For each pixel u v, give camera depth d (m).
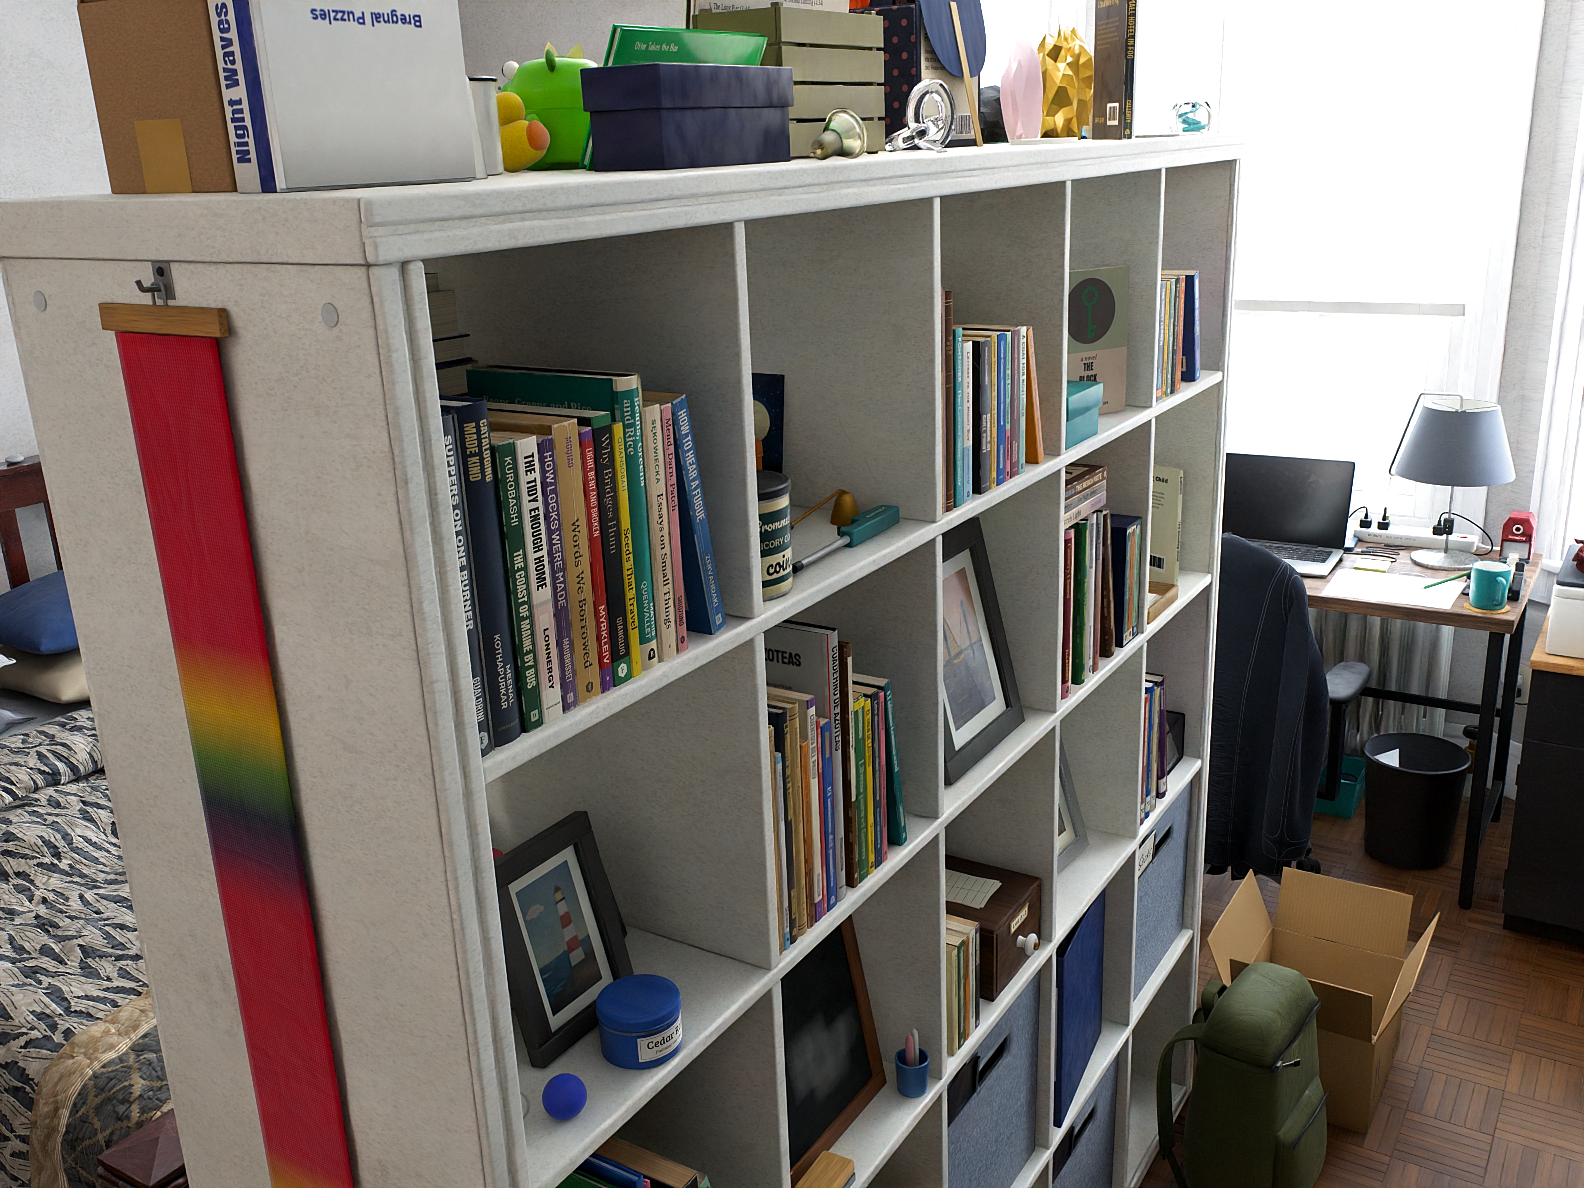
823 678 1.383
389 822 0.970
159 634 1.053
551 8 4.230
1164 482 2.369
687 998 1.305
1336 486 3.706
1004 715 1.827
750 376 1.178
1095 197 2.035
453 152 1.030
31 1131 2.032
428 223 0.857
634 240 1.186
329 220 0.831
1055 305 1.744
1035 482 1.824
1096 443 1.894
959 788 1.699
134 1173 1.756
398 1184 1.092
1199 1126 2.433
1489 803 3.696
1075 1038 2.201
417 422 0.875
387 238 0.828
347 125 0.955
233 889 1.083
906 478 1.518
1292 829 3.033
